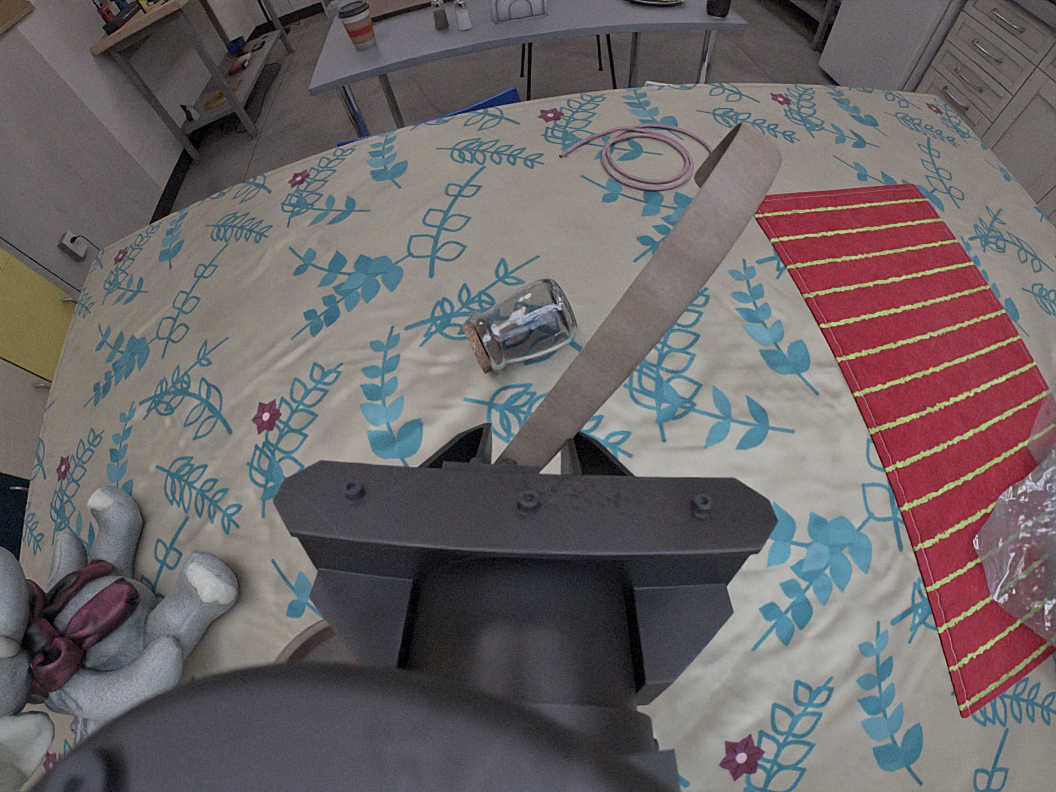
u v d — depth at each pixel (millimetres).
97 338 454
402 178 488
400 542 80
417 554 98
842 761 232
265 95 2292
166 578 326
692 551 81
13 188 968
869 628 270
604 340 131
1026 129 1015
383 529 82
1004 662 234
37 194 1076
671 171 459
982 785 199
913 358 348
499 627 83
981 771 204
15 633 176
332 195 491
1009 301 365
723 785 239
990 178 446
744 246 411
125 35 1252
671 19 885
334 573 105
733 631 284
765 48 2068
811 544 301
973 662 240
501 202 456
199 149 2138
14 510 689
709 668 276
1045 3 768
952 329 356
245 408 387
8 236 965
